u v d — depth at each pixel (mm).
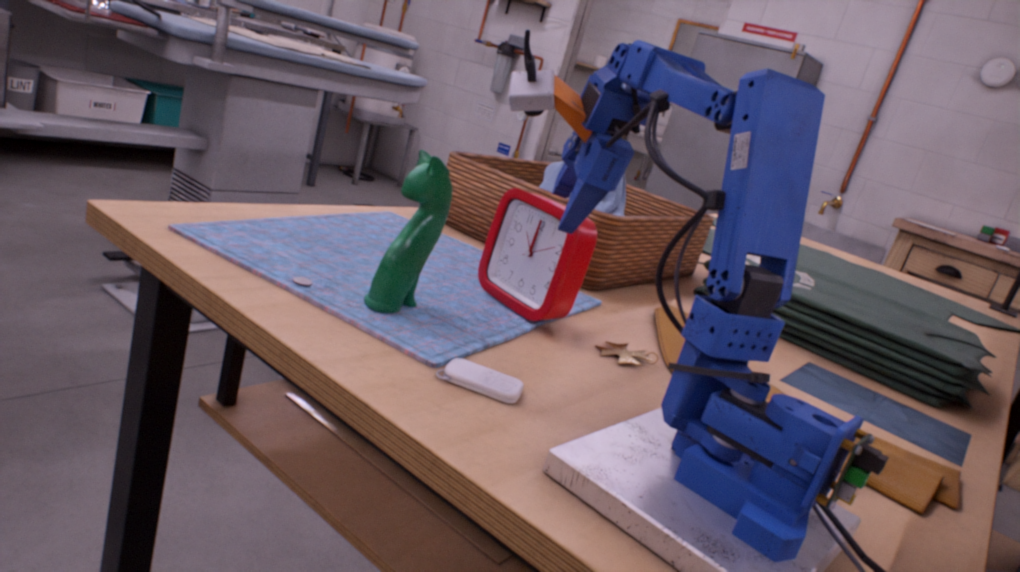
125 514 781
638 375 658
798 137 440
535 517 402
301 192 4342
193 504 1526
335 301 613
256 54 2063
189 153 2216
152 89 4024
